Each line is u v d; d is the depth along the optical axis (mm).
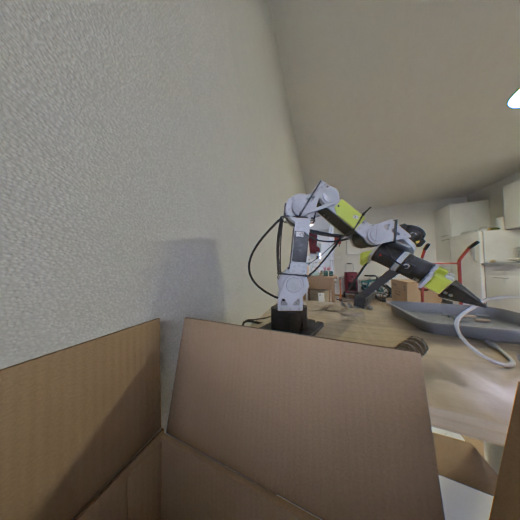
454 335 323
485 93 1216
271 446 152
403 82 1136
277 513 136
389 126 1497
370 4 793
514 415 89
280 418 154
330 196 335
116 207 175
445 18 842
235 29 446
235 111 436
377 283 379
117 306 174
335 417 139
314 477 135
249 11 545
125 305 181
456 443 451
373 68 1052
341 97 1232
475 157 1951
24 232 120
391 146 1751
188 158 274
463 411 162
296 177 1643
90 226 155
